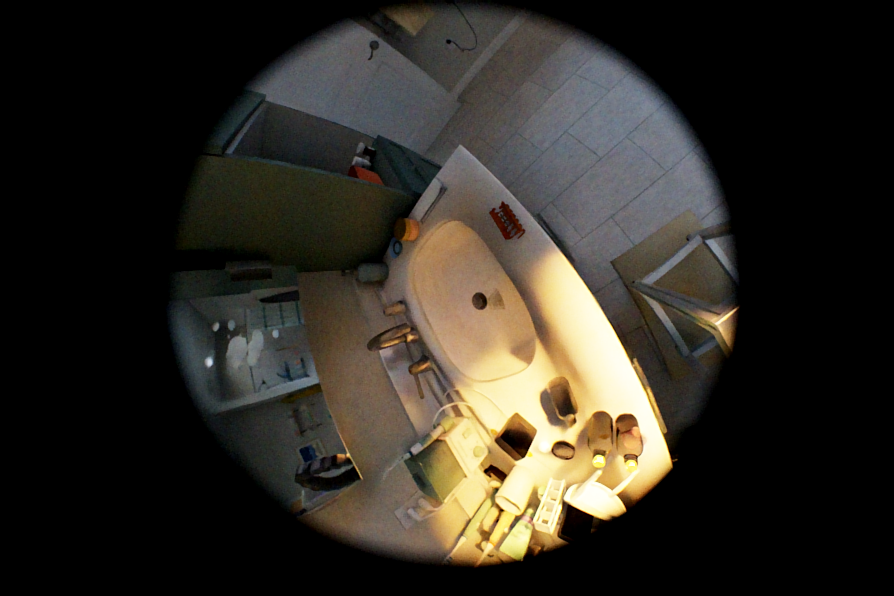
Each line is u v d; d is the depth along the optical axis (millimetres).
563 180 926
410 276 563
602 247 835
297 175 269
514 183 1135
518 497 245
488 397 379
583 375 251
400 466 360
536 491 295
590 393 241
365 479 295
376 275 582
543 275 292
